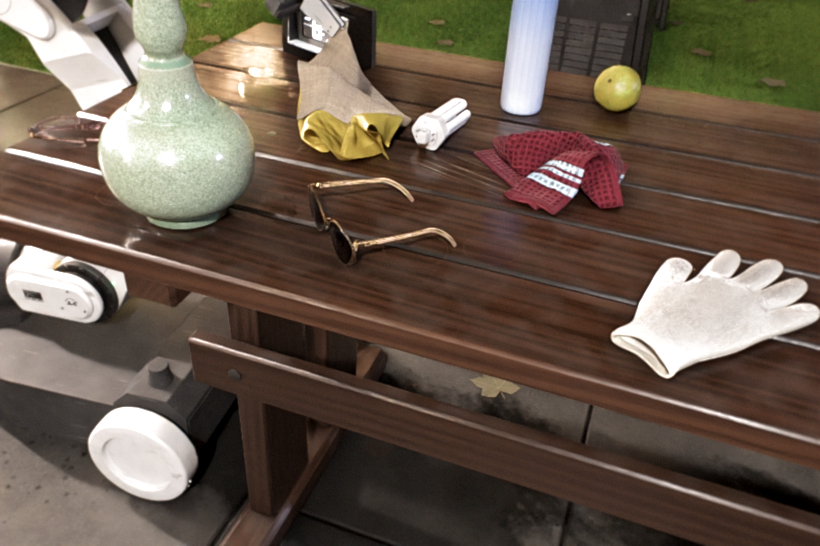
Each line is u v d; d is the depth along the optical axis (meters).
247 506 1.343
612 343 0.680
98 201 0.849
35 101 2.956
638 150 1.033
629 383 0.636
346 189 0.901
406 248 0.803
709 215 0.888
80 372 1.450
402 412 1.007
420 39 3.880
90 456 1.497
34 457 1.490
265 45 1.336
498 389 1.708
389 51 1.341
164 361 1.370
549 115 1.125
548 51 1.074
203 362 1.104
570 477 0.958
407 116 1.097
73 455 1.497
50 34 1.143
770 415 0.612
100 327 1.565
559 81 1.251
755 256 0.816
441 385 1.713
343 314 0.705
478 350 0.669
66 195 0.856
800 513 0.881
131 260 0.773
